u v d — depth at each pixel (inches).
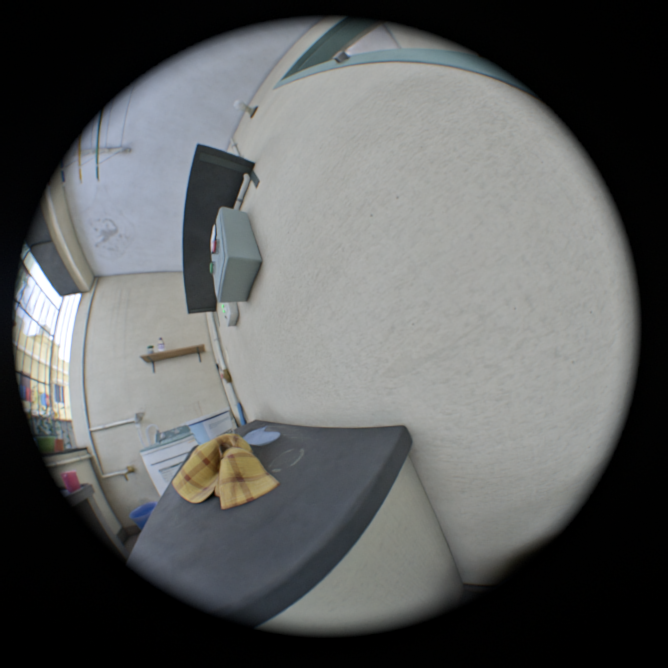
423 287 4.68
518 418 2.55
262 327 14.21
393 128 3.49
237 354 24.03
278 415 15.47
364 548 2.06
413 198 4.16
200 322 63.65
